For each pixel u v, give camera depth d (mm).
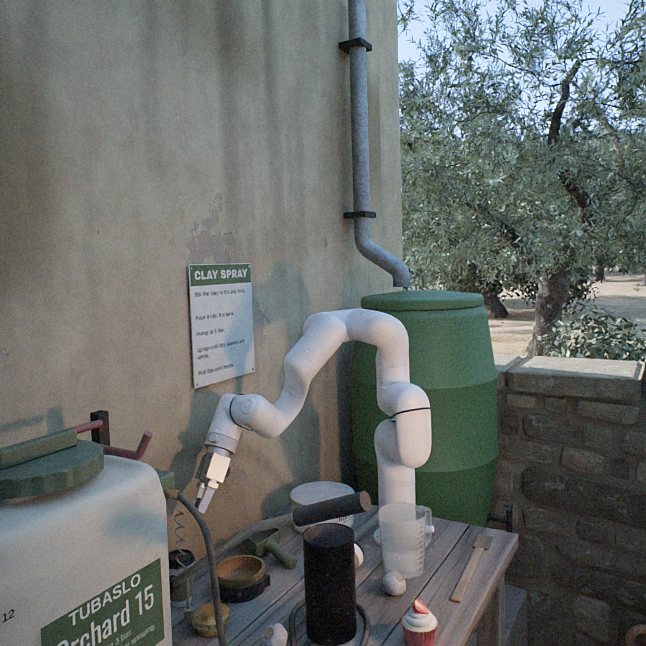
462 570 1369
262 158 1664
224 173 1524
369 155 2253
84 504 798
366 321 1425
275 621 1195
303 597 1278
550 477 2110
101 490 830
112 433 1226
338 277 2056
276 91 1720
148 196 1304
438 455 1781
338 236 2053
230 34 1540
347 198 2106
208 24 1466
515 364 2326
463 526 1595
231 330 1539
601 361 2292
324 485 1685
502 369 2227
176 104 1375
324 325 1402
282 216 1753
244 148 1594
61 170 1117
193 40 1421
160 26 1329
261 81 1657
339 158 2052
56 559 751
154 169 1318
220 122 1509
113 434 1228
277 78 1724
